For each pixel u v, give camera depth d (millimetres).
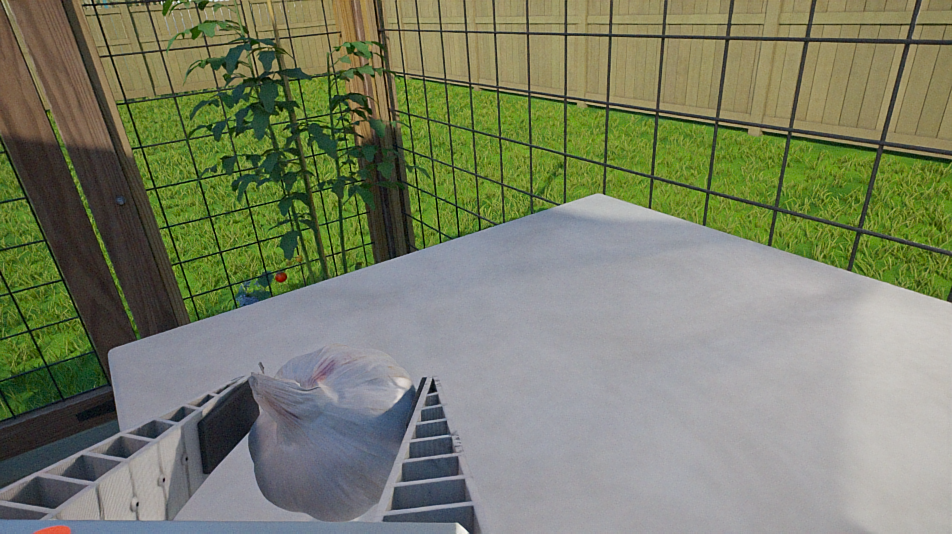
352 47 1306
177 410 148
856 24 4518
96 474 121
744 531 301
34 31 1155
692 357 439
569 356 451
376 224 1756
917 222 3376
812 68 4882
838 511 308
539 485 337
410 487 106
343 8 1485
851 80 4668
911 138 4432
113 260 1375
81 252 1333
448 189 4508
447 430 137
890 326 458
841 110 4798
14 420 1390
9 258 3827
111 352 506
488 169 5006
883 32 4392
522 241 661
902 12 4244
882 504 310
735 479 332
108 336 1427
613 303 520
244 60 11363
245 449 382
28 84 1178
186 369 473
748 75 5359
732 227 3485
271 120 7829
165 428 139
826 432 360
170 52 10673
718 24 5452
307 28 11758
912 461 335
